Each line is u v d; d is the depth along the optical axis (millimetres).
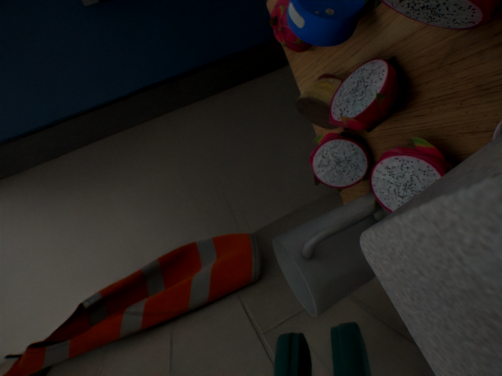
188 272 950
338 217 468
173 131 1343
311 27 365
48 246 1243
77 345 826
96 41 843
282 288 825
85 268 1282
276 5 476
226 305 870
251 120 1427
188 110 1355
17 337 1234
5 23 794
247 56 1004
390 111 385
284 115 1466
